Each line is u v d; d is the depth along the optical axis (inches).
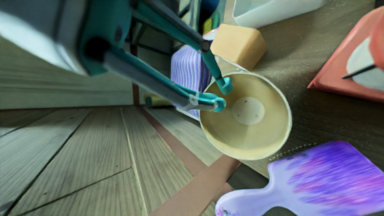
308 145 7.21
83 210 6.15
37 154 10.26
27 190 7.13
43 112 22.12
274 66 8.38
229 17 11.16
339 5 5.81
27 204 6.23
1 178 7.63
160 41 40.46
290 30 7.47
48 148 11.26
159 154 11.85
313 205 5.06
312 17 6.62
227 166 10.72
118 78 33.83
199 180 8.77
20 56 21.35
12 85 21.48
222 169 10.24
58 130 15.27
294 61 7.43
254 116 9.77
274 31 8.20
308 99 7.04
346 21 5.68
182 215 6.25
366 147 5.51
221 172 9.85
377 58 2.39
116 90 34.22
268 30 8.51
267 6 6.64
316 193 5.18
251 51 7.22
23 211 5.90
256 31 6.20
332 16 6.02
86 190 7.28
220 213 6.12
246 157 6.74
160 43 40.64
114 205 6.54
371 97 4.32
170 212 6.34
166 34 25.24
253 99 9.71
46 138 13.04
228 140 9.44
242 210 5.77
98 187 7.56
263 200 5.69
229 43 7.56
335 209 4.80
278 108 6.89
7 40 20.06
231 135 9.98
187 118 27.26
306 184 5.41
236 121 11.14
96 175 8.55
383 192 4.55
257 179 9.60
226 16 11.44
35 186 7.28
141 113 27.81
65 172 8.57
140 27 23.41
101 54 2.07
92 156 10.64
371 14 4.00
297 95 7.45
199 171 9.78
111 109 29.60
